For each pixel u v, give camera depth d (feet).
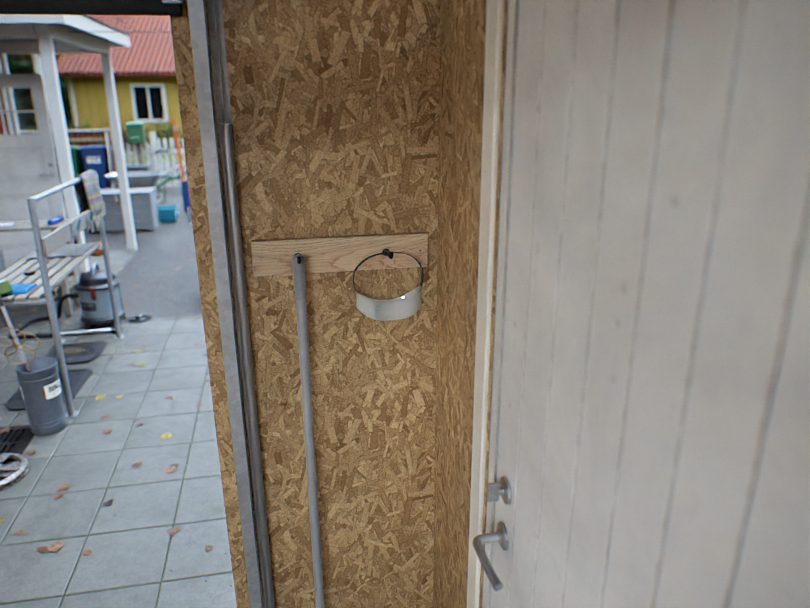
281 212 4.505
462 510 4.643
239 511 5.183
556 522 3.029
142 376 13.903
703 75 1.786
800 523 1.547
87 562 8.301
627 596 2.408
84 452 10.908
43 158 22.127
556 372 2.916
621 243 2.285
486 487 4.037
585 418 2.659
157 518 9.189
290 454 5.119
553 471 3.025
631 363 2.288
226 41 4.088
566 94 2.624
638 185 2.151
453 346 4.577
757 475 1.685
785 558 1.603
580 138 2.532
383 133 4.485
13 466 10.240
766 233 1.597
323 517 5.373
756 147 1.609
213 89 4.160
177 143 32.671
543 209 2.933
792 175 1.501
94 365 14.482
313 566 5.246
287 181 4.447
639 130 2.121
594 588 2.678
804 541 1.538
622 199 2.257
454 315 4.493
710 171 1.788
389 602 5.813
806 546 1.533
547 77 2.790
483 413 3.903
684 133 1.889
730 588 1.831
